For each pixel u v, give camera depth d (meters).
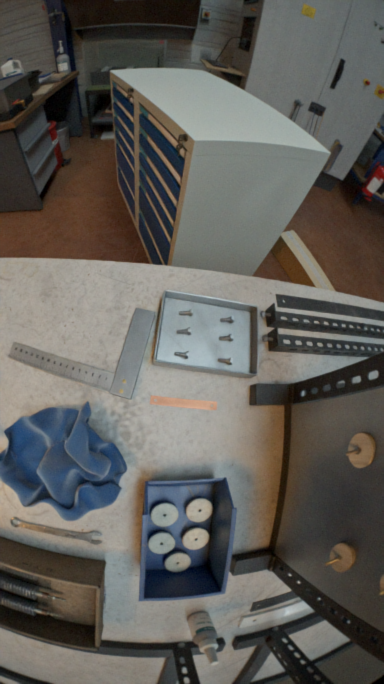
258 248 1.092
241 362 0.338
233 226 0.880
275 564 0.191
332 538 0.129
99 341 0.354
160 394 0.326
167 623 0.173
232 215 0.814
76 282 0.392
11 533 0.238
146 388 0.329
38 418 0.289
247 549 0.230
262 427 0.304
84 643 0.119
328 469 0.184
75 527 0.251
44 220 1.568
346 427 0.178
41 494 0.264
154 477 0.282
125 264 0.405
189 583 0.182
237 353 0.343
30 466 0.279
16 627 0.119
